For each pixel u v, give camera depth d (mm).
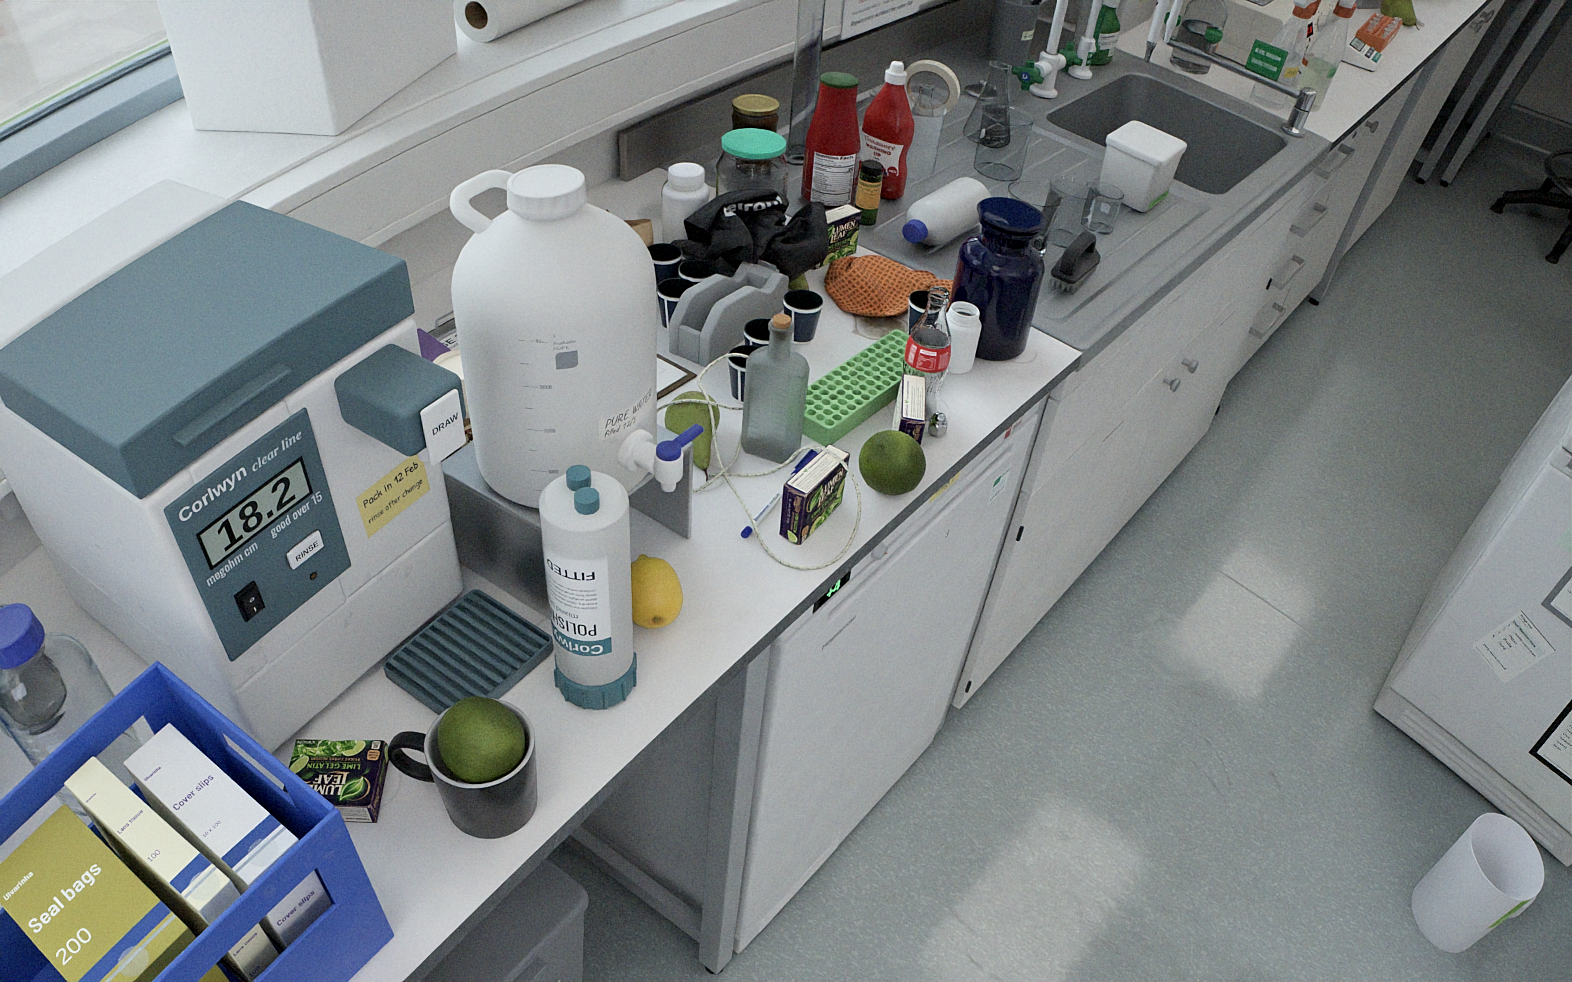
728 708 1305
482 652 1091
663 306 1291
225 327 750
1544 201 3151
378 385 800
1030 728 2164
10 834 843
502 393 900
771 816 1586
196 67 1079
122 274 797
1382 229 3132
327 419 833
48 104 1184
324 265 780
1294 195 1760
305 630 978
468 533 1104
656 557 1163
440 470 979
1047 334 1344
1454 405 2698
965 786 2109
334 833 819
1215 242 1485
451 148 1193
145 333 754
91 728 850
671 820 1743
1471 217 3221
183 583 829
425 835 1029
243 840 832
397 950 983
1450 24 1976
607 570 915
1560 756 1855
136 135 1179
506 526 1047
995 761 2132
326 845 820
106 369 737
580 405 904
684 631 1121
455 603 1117
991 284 1202
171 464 744
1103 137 1872
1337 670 2242
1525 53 2908
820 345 1317
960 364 1281
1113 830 2070
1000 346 1282
